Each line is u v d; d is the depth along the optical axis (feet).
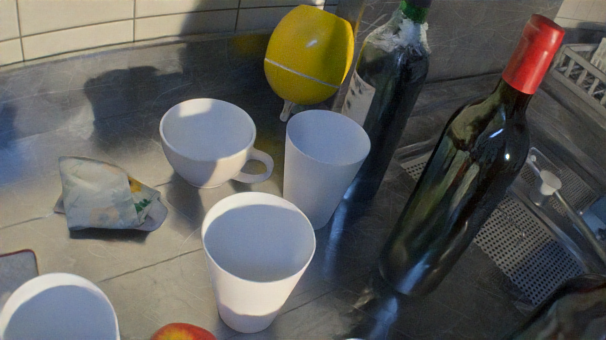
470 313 1.415
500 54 2.978
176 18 1.656
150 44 1.594
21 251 1.037
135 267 1.193
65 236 1.181
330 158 1.554
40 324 0.743
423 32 1.345
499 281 1.653
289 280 0.927
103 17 1.433
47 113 1.443
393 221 1.675
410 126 2.679
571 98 3.360
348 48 1.812
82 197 1.262
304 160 1.270
